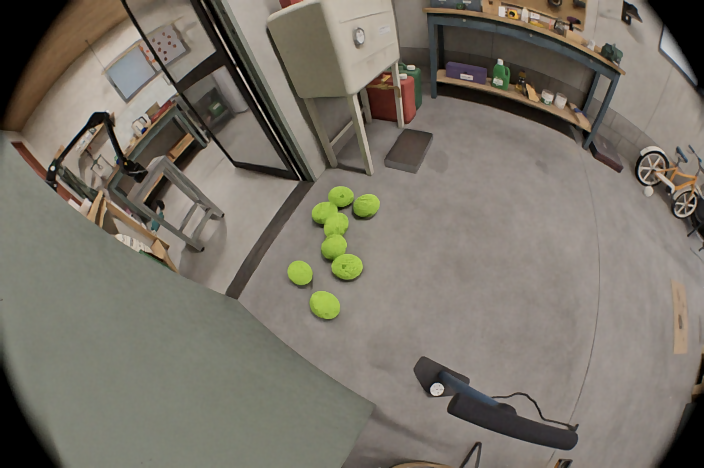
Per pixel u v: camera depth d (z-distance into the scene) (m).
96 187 1.211
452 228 0.979
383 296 0.905
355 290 0.944
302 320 0.927
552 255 0.780
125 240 0.935
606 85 0.569
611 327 0.494
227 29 0.452
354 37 0.583
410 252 0.972
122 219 0.973
